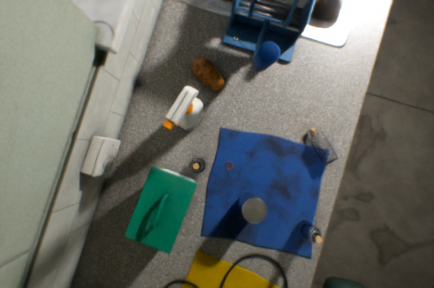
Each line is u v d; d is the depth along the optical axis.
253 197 0.615
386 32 1.653
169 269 0.699
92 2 0.485
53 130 0.441
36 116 0.391
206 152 0.712
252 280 0.696
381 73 1.642
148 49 0.725
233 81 0.721
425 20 1.656
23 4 0.313
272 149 0.712
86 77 0.489
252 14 0.666
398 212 1.603
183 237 0.702
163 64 0.723
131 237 0.592
